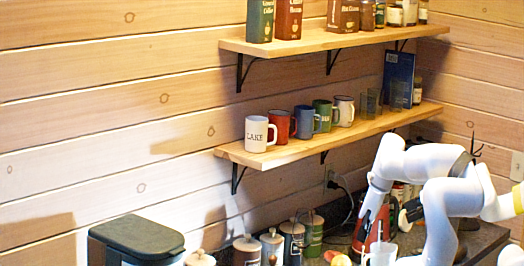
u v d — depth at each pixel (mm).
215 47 2772
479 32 3713
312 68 3256
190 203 2799
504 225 3742
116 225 2337
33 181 2240
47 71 2220
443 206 1996
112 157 2473
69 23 2255
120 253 2222
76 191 2377
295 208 3321
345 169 3587
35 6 2149
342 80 3457
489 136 3743
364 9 3238
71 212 2373
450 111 3862
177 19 2603
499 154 3720
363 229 2526
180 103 2679
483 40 3705
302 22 3152
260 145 2807
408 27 3521
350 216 3647
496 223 3768
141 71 2513
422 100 3954
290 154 2839
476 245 3450
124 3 2409
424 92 3942
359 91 3576
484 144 3765
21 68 2146
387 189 2492
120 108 2468
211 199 2886
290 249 3102
